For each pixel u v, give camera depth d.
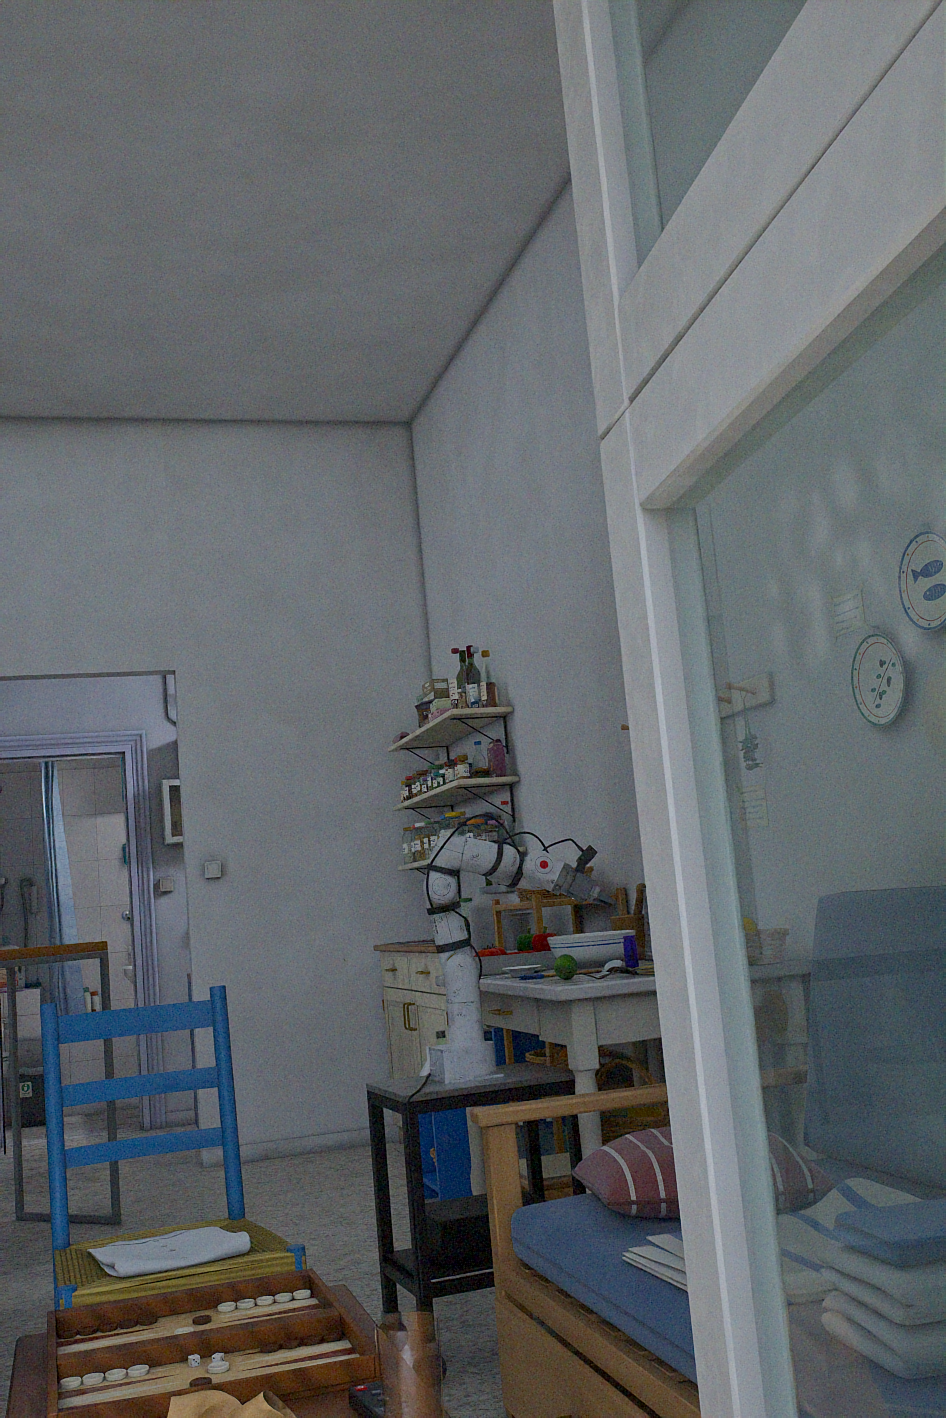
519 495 5.208
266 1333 1.890
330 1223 4.604
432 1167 4.881
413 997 5.620
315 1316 1.919
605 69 0.929
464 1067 3.161
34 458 6.212
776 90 0.641
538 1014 3.364
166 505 6.339
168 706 7.587
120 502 6.284
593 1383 2.178
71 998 8.239
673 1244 2.184
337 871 6.273
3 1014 7.941
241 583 6.373
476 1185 3.952
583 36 0.937
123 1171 5.983
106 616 6.182
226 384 6.051
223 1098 2.671
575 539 4.668
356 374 6.067
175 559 6.309
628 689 0.924
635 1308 2.093
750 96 0.671
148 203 4.497
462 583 5.988
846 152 0.577
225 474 6.439
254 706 6.295
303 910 6.203
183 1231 2.510
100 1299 2.190
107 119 4.016
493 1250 2.766
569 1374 2.286
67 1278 2.269
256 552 6.417
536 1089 3.116
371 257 5.000
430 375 6.152
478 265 5.136
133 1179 5.765
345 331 5.612
